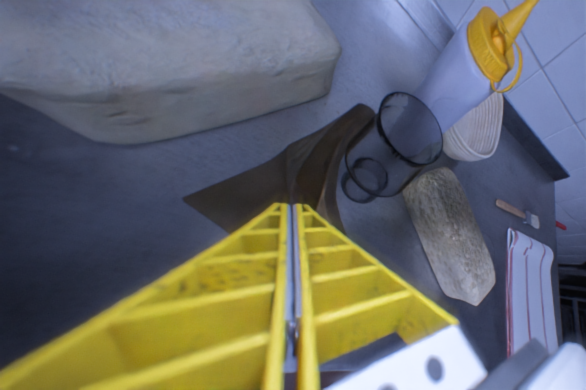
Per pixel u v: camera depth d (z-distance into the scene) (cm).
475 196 44.0
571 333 185.9
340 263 7.1
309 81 22.8
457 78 20.0
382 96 33.4
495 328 39.5
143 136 16.8
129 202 16.7
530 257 52.1
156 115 15.9
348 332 5.2
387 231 29.1
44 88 12.0
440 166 38.9
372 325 5.7
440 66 20.9
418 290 30.5
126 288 15.9
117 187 16.6
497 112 44.3
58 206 15.2
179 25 14.2
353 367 23.4
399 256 29.5
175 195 18.0
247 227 6.4
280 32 17.9
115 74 12.9
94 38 12.3
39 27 11.5
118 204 16.4
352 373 98.6
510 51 20.3
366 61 32.8
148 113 15.5
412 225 32.1
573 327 187.5
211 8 15.4
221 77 16.1
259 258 5.5
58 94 12.4
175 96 15.4
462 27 18.8
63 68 12.0
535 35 40.8
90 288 15.2
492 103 46.1
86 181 16.0
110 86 13.0
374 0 36.4
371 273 6.3
